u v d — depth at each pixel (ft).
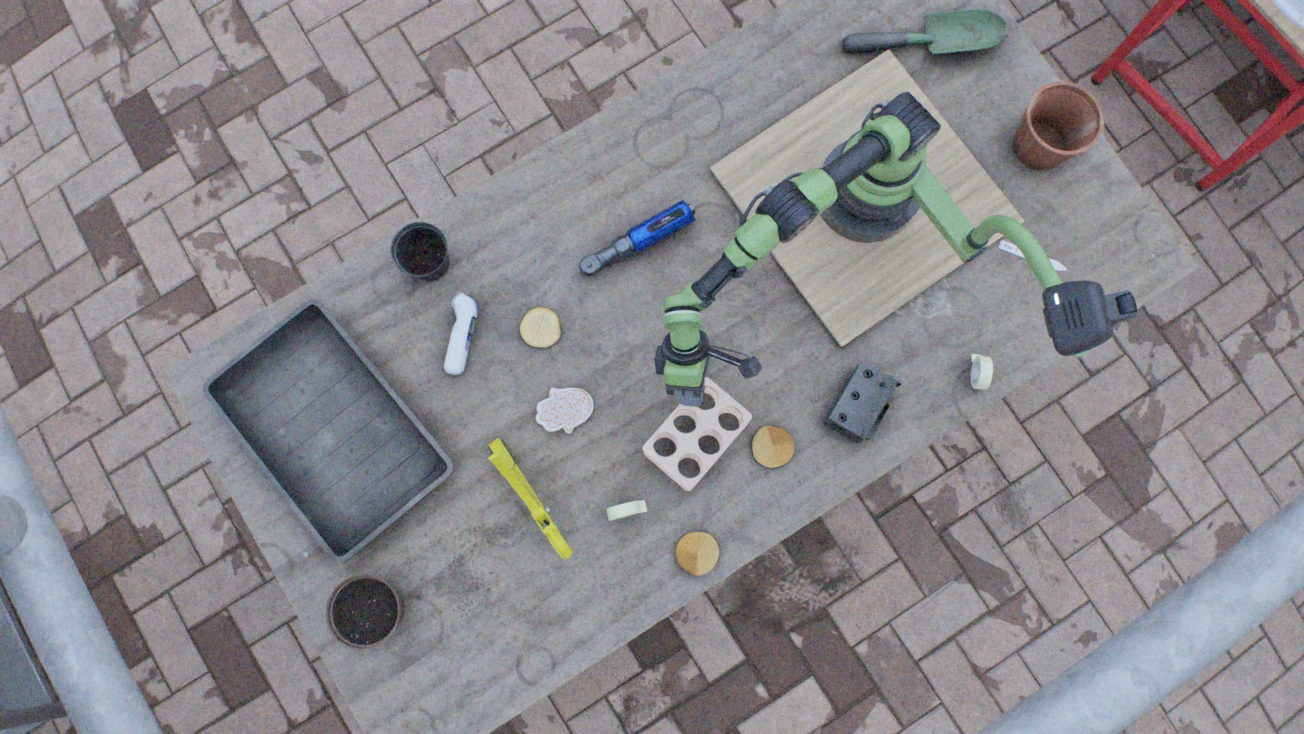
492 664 5.266
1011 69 5.909
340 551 5.272
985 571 7.962
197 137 8.561
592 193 5.745
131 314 8.285
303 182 8.497
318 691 7.742
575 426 5.479
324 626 5.293
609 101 8.657
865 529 8.013
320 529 5.271
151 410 8.128
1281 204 8.551
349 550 5.324
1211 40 8.833
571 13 8.805
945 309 5.640
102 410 8.124
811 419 5.519
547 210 5.723
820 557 7.964
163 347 8.227
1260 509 8.070
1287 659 7.848
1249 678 7.820
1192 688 7.808
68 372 8.178
